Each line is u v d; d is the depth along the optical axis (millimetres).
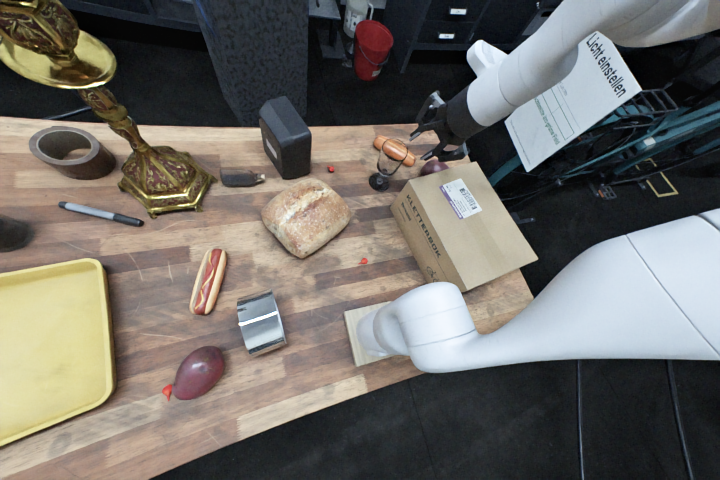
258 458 1173
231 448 1165
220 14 1160
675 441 1629
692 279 171
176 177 566
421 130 537
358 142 811
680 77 2697
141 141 508
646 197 2329
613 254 202
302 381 555
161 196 580
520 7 2058
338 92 2022
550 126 1183
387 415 1333
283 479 1169
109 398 488
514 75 358
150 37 1798
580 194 2200
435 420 1376
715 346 176
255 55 1355
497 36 2202
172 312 548
